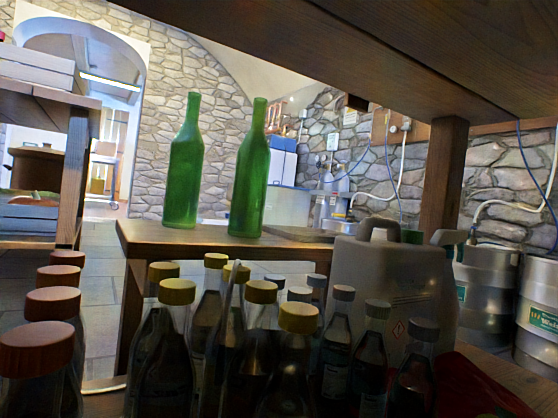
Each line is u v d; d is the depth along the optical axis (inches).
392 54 19.87
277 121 136.17
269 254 23.14
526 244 57.33
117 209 193.48
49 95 41.95
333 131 109.22
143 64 141.23
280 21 17.75
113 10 130.72
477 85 22.69
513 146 60.74
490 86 22.57
